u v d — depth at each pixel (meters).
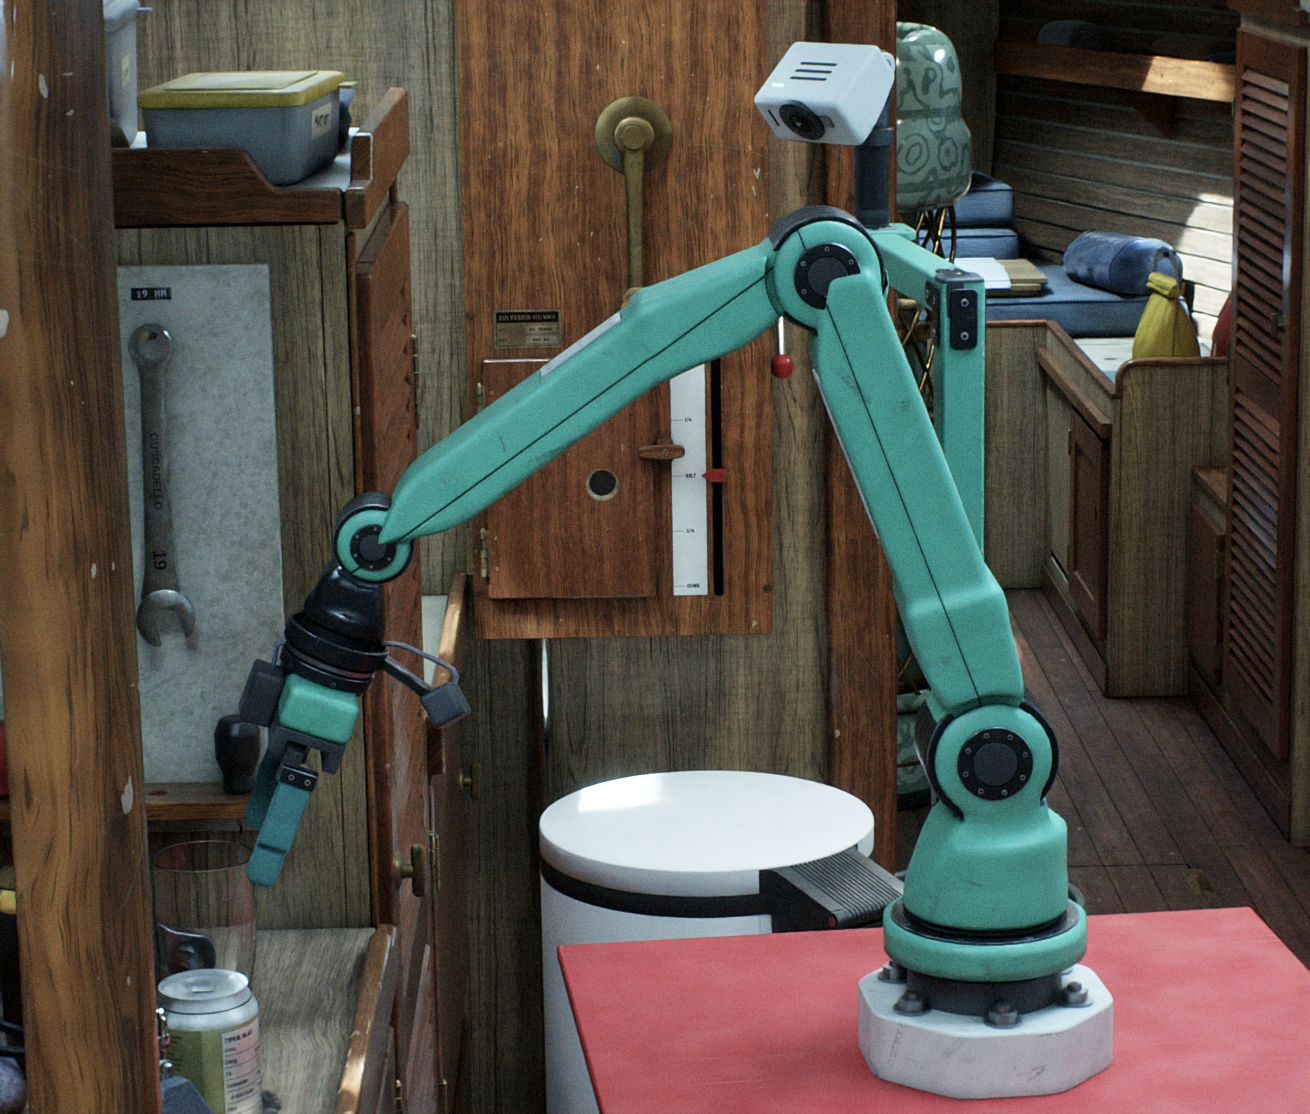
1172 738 6.150
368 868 2.471
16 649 0.901
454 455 2.110
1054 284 7.429
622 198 3.411
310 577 2.420
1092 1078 2.198
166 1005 2.006
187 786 2.431
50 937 0.917
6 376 0.883
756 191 3.411
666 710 3.667
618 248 3.422
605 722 3.669
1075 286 7.403
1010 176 8.140
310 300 2.375
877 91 2.556
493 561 3.483
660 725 3.671
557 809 3.408
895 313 4.533
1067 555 6.837
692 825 3.321
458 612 3.428
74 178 0.873
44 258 0.874
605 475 3.501
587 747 3.675
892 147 3.628
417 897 2.815
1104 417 6.381
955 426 2.371
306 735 2.124
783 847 3.261
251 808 2.246
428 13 3.495
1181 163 7.401
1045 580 7.278
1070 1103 2.156
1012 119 8.133
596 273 3.428
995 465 7.301
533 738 3.672
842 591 3.603
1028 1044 2.160
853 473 2.141
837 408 2.104
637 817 3.353
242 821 2.420
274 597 2.413
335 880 2.472
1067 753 6.064
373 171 2.430
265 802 2.246
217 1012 1.999
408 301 2.838
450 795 3.388
